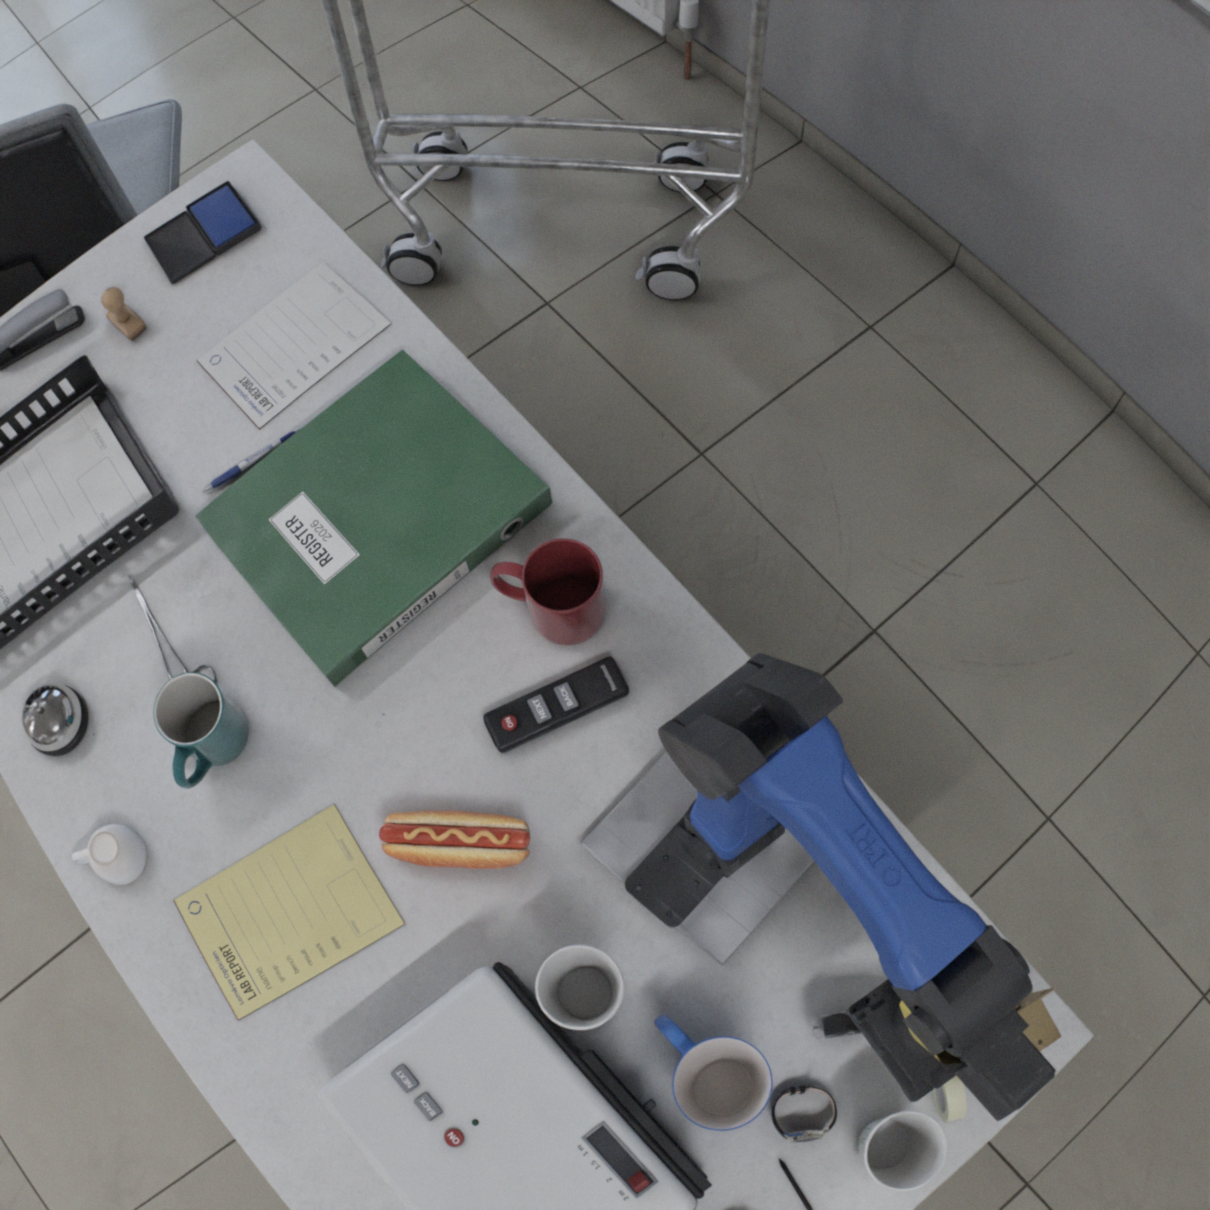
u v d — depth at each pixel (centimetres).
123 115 201.7
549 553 123.2
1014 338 228.2
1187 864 186.7
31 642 129.3
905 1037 83.2
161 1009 113.0
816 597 208.5
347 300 145.1
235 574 131.5
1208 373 190.9
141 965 114.8
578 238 240.2
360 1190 105.7
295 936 115.8
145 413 140.4
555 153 249.9
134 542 132.5
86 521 133.8
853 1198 103.8
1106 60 162.5
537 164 214.4
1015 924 185.0
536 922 116.1
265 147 255.5
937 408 222.3
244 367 142.0
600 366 227.8
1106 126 173.1
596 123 217.6
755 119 196.2
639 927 115.5
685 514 215.3
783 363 226.9
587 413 224.0
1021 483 215.7
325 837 119.7
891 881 71.9
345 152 253.1
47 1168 172.1
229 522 130.4
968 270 232.2
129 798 121.9
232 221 150.0
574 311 233.0
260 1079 110.2
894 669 203.0
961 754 196.7
